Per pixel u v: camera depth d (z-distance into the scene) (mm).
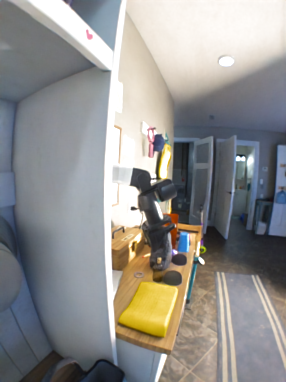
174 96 2230
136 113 1122
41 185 313
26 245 372
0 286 217
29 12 86
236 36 851
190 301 1355
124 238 753
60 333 390
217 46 1034
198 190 3571
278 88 1387
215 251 2448
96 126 246
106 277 273
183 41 1055
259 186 3265
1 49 139
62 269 319
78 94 255
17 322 348
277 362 552
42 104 295
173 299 458
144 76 1189
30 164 324
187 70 1511
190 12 721
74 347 376
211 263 2083
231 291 1447
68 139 271
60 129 277
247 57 1065
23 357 327
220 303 1292
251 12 576
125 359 360
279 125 2536
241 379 526
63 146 277
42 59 192
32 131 313
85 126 254
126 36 825
